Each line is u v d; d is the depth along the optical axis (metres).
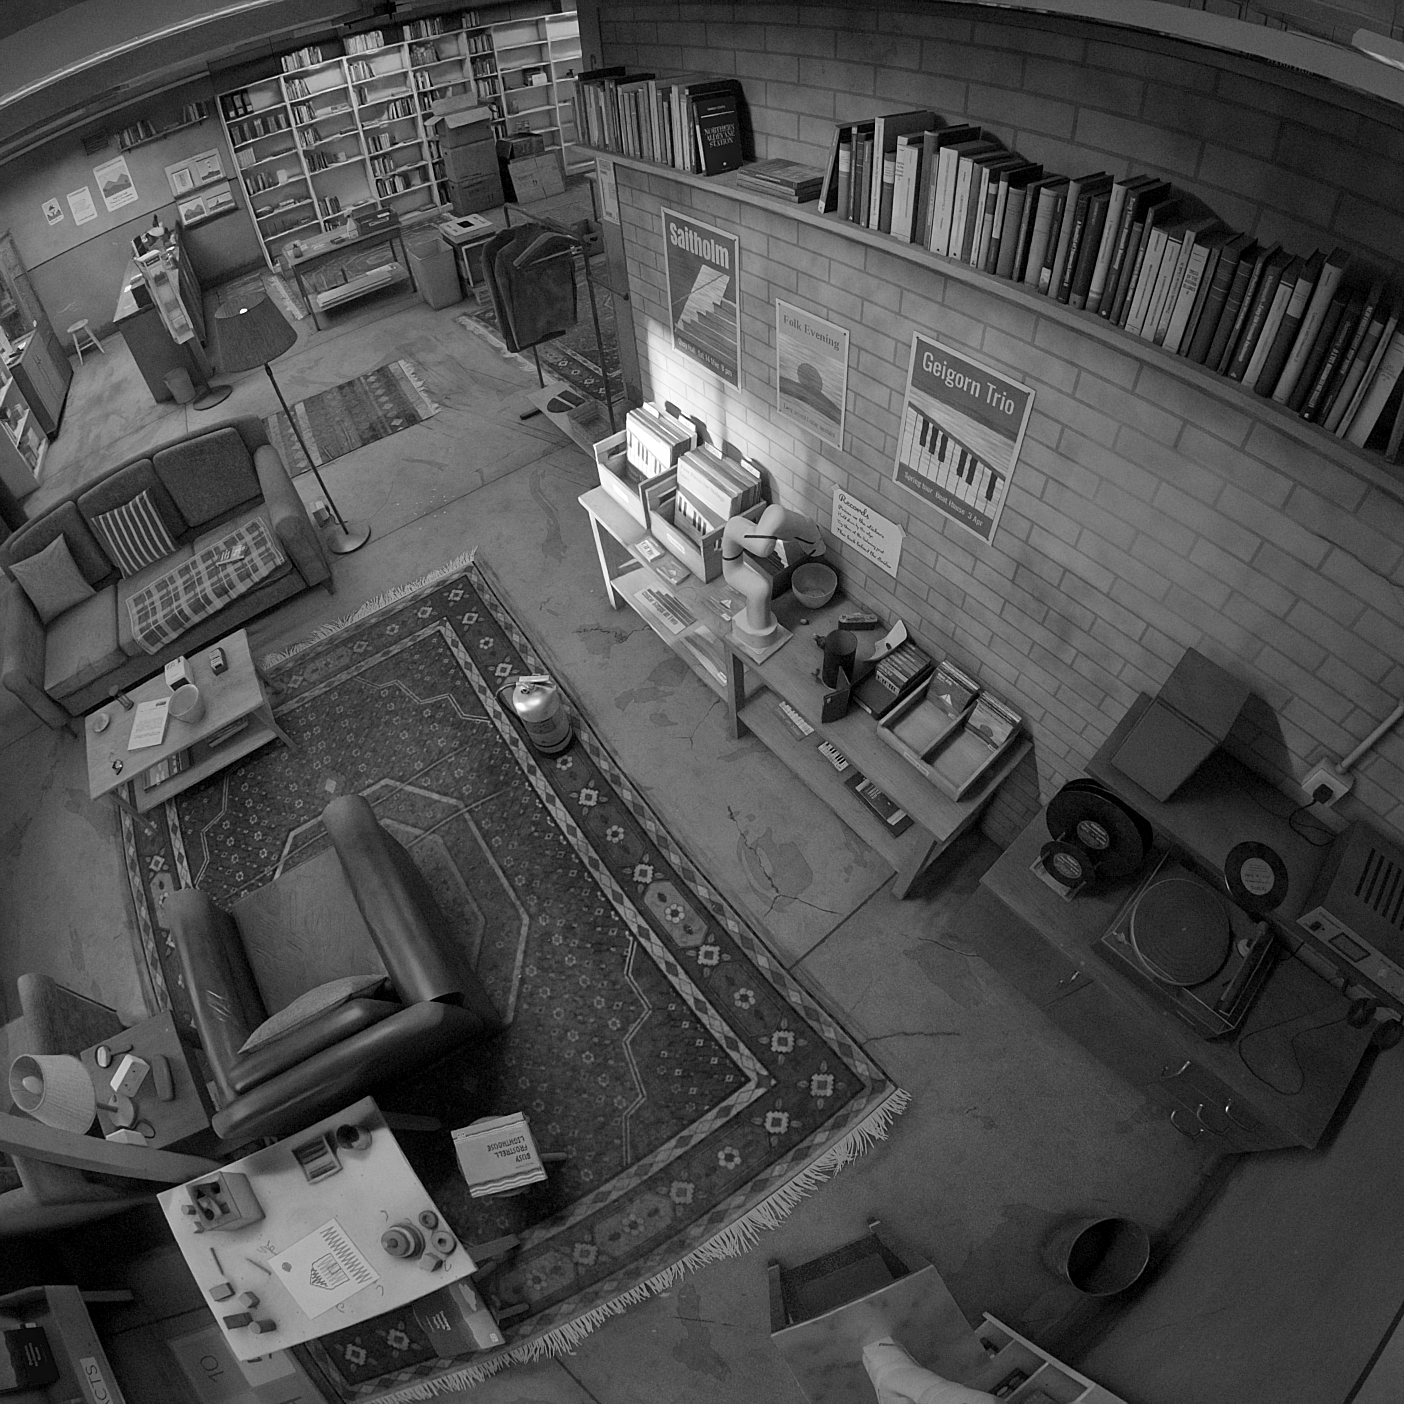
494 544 3.807
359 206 7.888
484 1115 1.721
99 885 2.145
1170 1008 1.326
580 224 7.239
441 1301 1.037
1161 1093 1.430
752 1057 1.904
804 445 2.304
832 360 1.993
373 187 7.895
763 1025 1.987
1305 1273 0.618
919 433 1.846
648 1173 1.605
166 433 4.920
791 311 2.035
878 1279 1.143
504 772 2.750
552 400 4.556
